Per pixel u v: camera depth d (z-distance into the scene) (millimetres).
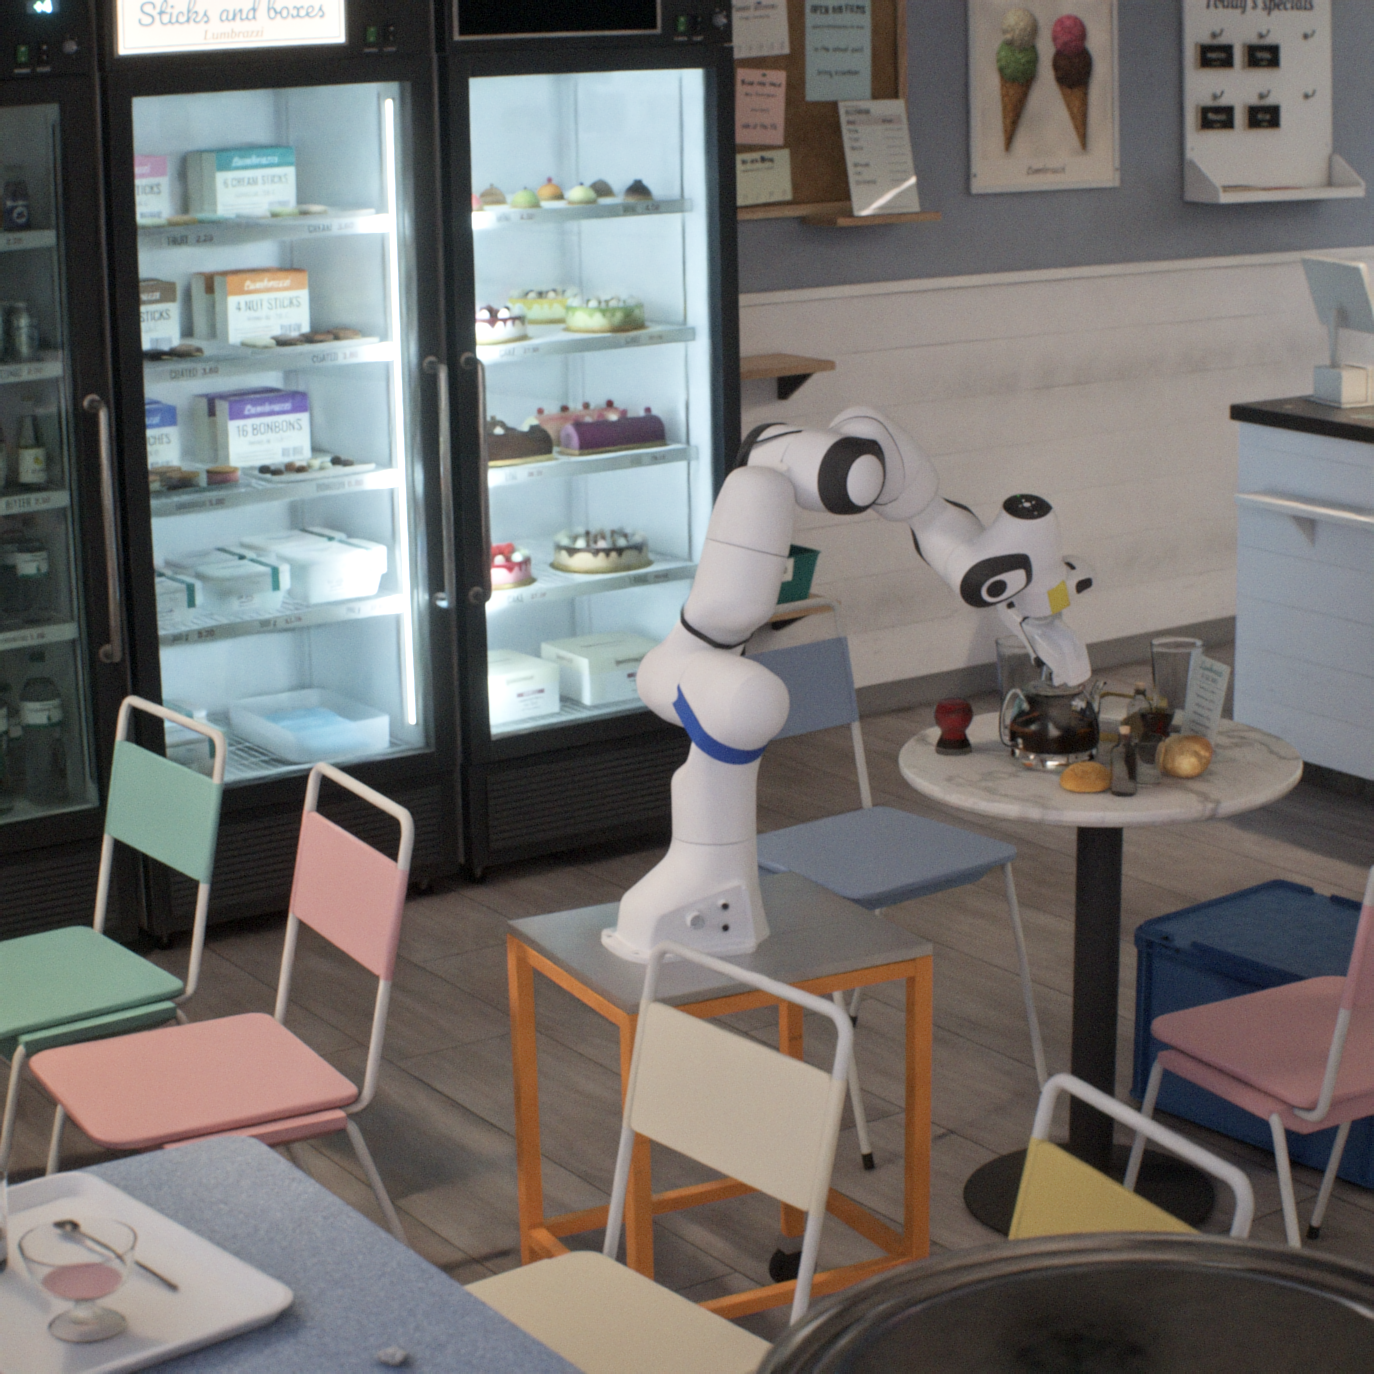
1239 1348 2008
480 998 5404
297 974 5554
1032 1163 2764
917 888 4685
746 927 3672
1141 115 7657
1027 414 7605
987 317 7463
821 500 3627
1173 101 7717
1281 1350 2001
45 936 4359
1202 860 6148
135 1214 2633
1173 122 7730
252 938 5775
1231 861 6133
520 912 5917
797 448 3647
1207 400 7988
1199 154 7787
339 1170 4594
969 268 7405
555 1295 3100
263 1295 2470
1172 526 7997
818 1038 5155
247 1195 2710
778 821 6533
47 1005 4048
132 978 4163
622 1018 3495
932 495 3795
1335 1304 2070
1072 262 7607
